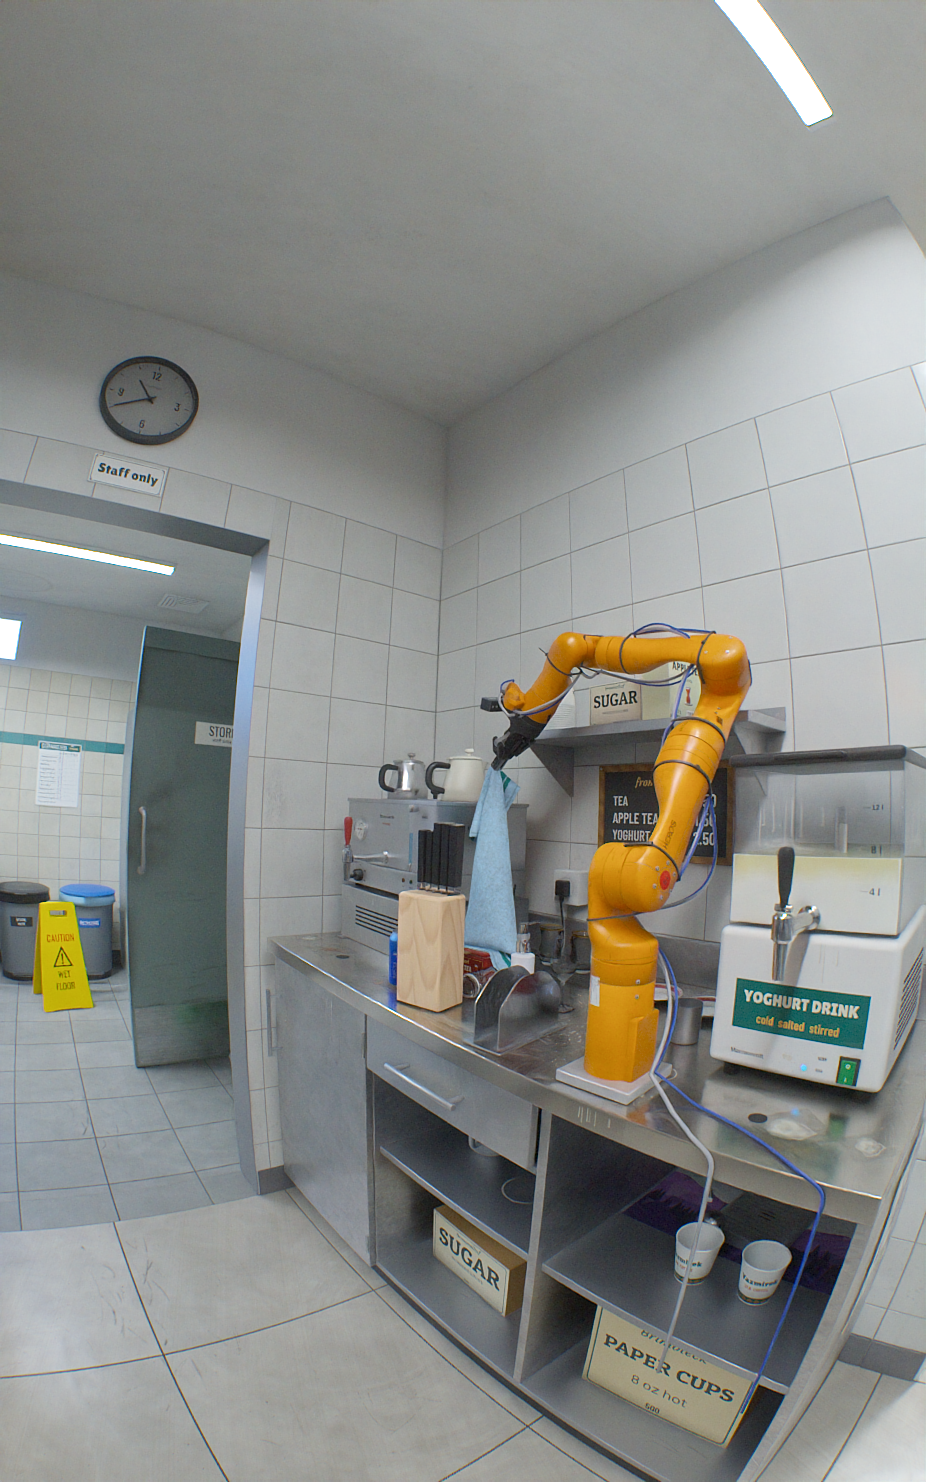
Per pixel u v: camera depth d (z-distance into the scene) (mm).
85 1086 1832
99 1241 1007
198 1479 394
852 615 990
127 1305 811
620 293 1388
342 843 1746
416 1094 970
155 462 1430
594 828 1447
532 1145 755
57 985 2548
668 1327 537
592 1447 542
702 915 1185
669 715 1099
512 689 1243
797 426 1083
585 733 1249
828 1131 509
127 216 1017
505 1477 486
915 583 887
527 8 564
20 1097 1597
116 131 750
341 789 1760
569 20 584
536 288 1404
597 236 1186
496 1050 837
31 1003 2504
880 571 944
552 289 1403
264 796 1600
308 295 1427
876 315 905
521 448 1807
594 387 1574
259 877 1566
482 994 897
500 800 1317
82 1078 1889
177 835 2380
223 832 2527
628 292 1380
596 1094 688
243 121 810
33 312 1155
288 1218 1309
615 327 1519
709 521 1262
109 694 3689
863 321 932
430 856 1111
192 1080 2102
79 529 2392
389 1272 1010
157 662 2374
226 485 1572
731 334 1209
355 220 1156
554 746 1473
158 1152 1520
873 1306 637
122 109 695
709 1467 398
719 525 1241
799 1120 549
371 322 1562
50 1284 786
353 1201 1110
